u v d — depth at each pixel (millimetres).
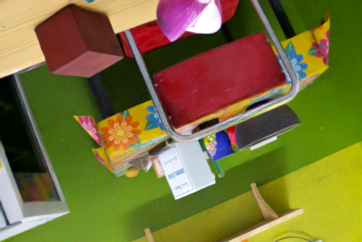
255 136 1854
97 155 2502
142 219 2537
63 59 518
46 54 526
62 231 2490
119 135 1692
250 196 2607
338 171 2673
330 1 2441
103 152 2480
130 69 2667
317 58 1807
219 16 562
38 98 2596
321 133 2700
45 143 2559
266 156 2651
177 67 1464
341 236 2613
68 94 2614
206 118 1759
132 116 1703
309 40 1813
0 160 1327
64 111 2596
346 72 2559
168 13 548
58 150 2559
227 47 1475
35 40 565
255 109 1415
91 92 2627
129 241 2512
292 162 2658
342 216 2632
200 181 2083
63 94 2611
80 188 2536
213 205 2581
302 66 1796
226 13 1774
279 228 2591
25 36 544
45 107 2591
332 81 2743
